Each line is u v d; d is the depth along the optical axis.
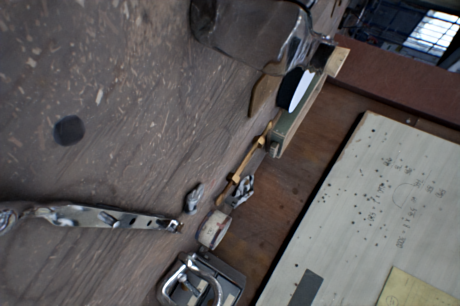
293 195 0.822
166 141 0.214
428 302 0.697
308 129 0.865
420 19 9.788
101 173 0.164
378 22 10.619
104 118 0.143
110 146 0.158
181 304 0.564
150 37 0.144
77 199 0.158
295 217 0.806
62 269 0.182
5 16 0.088
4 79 0.096
